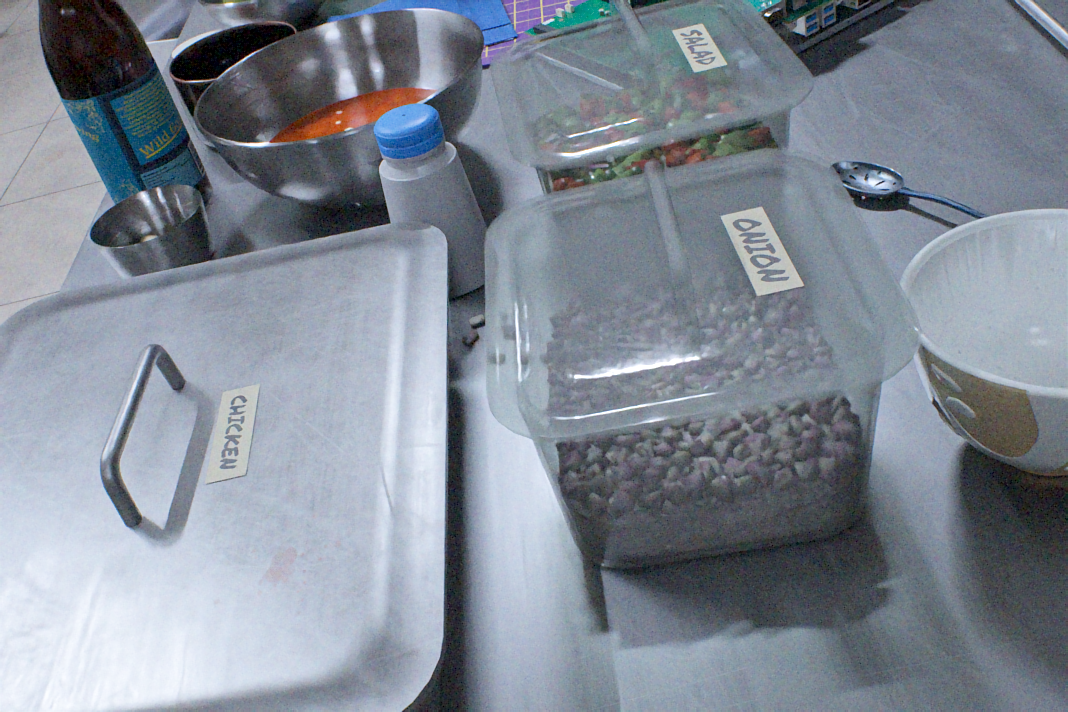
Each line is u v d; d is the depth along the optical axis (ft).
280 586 1.273
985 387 1.255
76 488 1.503
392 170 1.965
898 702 1.235
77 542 1.413
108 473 1.375
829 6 2.571
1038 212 1.476
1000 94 2.248
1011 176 2.006
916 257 1.451
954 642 1.279
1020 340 1.545
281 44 2.641
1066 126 2.101
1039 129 2.112
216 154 2.872
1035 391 1.211
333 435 1.473
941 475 1.484
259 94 2.628
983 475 1.468
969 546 1.382
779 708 1.262
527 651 1.401
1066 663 1.223
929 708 1.221
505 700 1.350
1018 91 2.243
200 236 2.365
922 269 1.453
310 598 1.247
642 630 1.388
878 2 2.670
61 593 1.343
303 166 2.199
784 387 1.494
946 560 1.373
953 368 1.279
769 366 1.533
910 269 1.433
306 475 1.419
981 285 1.521
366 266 1.809
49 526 1.451
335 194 2.280
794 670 1.297
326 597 1.243
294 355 1.646
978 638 1.276
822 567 1.406
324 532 1.328
